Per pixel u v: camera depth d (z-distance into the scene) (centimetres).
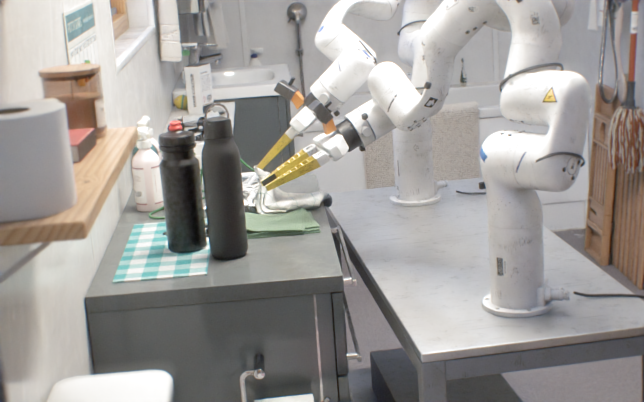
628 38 419.7
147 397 147.7
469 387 259.1
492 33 537.3
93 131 143.0
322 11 529.3
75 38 199.0
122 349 191.0
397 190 274.0
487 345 181.3
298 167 221.9
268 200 235.9
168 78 396.8
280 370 193.9
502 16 205.5
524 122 190.4
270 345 192.6
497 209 190.9
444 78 211.0
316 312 191.8
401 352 282.7
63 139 110.3
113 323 189.7
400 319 195.7
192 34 527.6
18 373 137.7
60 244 171.7
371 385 288.9
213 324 191.0
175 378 192.9
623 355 185.5
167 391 150.0
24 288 144.8
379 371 272.5
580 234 484.0
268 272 194.4
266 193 236.6
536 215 190.9
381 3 241.1
